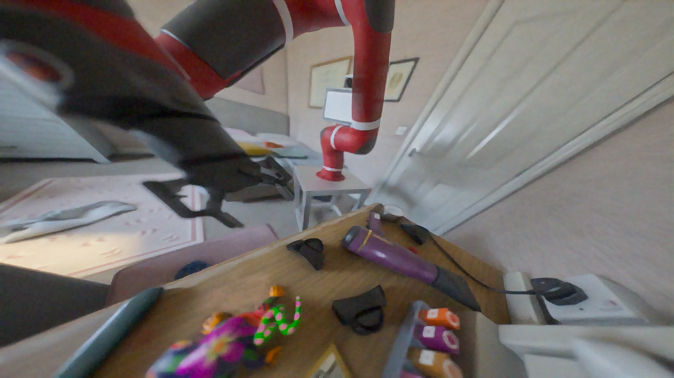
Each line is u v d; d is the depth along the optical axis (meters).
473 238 0.680
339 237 0.327
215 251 0.461
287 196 0.228
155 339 0.140
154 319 0.152
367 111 0.373
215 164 0.148
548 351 0.135
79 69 0.073
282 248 0.268
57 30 0.068
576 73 0.560
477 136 0.825
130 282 0.345
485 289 0.277
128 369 0.122
